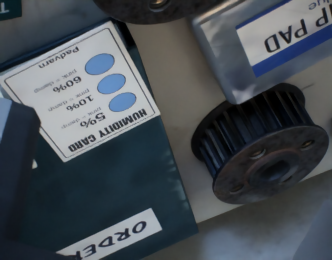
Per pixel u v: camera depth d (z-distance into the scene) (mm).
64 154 394
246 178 461
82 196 431
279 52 401
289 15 381
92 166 413
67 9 352
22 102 353
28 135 141
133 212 465
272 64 407
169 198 468
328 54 419
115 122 390
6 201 119
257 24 377
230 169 447
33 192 411
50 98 358
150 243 502
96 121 383
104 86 365
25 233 439
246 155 442
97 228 463
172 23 385
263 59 401
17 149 135
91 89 364
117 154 413
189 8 331
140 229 482
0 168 127
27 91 349
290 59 409
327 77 473
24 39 356
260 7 369
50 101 359
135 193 449
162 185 453
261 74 410
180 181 457
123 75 364
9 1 335
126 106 383
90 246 475
